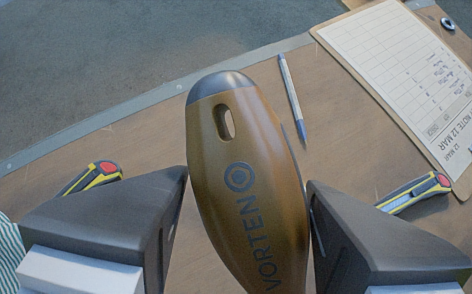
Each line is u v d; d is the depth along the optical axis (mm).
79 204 65
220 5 1642
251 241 89
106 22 1555
